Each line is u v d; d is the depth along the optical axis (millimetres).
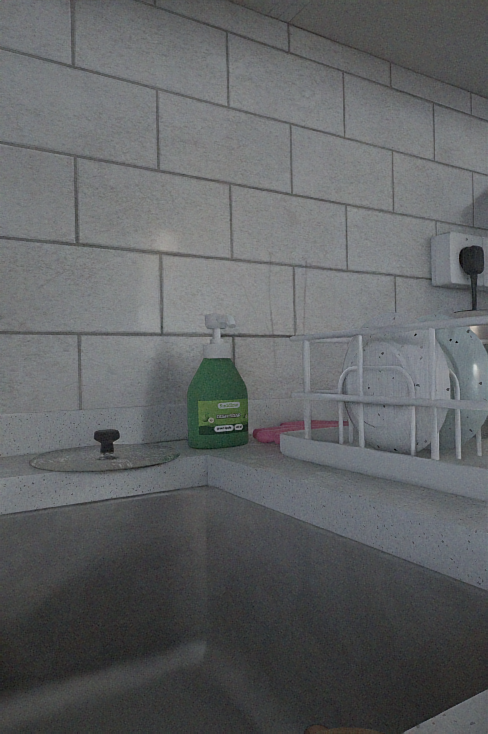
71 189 606
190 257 681
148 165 654
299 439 500
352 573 365
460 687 292
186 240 678
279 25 755
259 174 735
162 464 525
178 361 671
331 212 799
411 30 783
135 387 642
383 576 341
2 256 569
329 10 735
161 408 652
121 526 502
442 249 890
